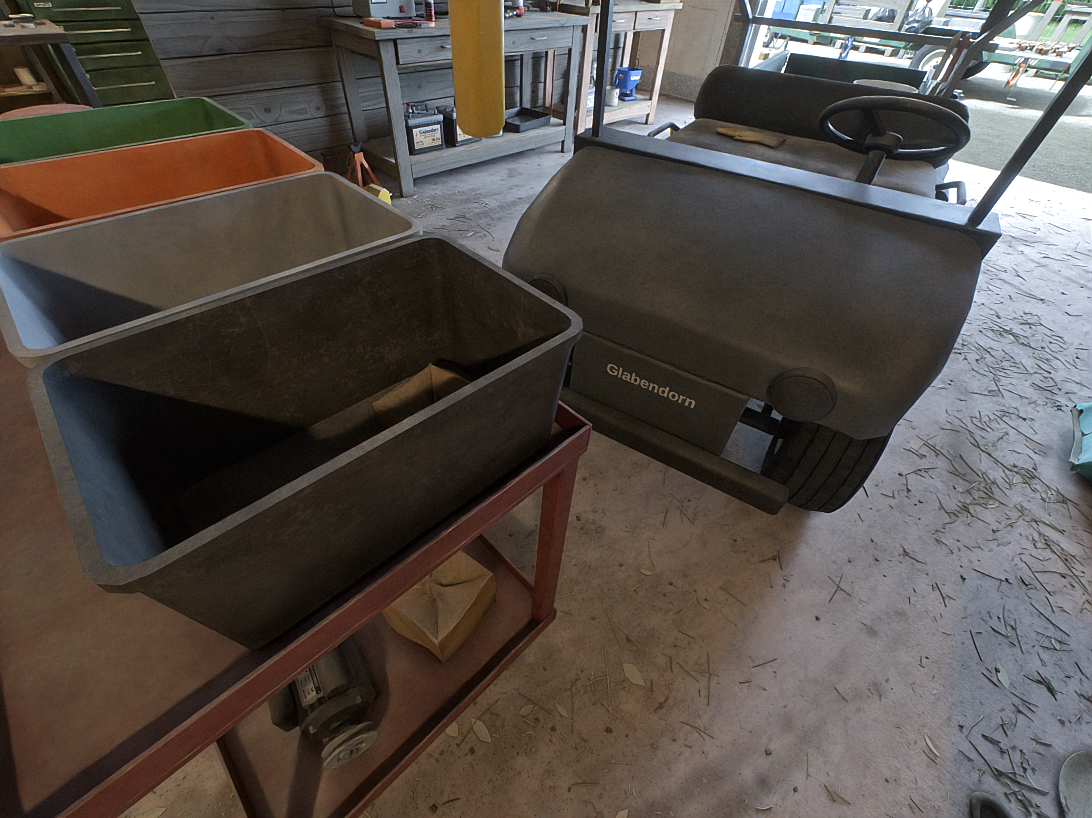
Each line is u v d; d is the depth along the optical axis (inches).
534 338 20.75
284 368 21.01
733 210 46.00
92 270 22.89
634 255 44.05
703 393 43.29
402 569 17.25
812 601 50.08
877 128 47.23
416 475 16.28
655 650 45.89
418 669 36.70
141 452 18.44
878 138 48.19
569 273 44.40
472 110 26.50
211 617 13.35
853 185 48.35
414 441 14.99
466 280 22.70
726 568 52.31
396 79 103.78
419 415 14.36
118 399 17.16
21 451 21.85
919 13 242.33
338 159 126.79
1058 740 42.06
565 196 50.25
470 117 26.79
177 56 94.87
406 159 115.28
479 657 37.50
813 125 76.86
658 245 44.28
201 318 17.73
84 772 13.84
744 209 46.01
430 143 121.19
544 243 46.67
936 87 70.32
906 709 43.26
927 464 64.46
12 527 19.17
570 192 50.58
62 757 14.06
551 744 40.17
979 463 65.02
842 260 41.35
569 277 44.20
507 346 22.57
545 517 27.96
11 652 15.97
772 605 49.58
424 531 19.26
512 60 147.30
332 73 115.12
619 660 45.11
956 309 38.43
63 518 19.55
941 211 44.39
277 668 15.06
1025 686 45.10
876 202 45.27
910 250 41.60
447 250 22.78
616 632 46.92
